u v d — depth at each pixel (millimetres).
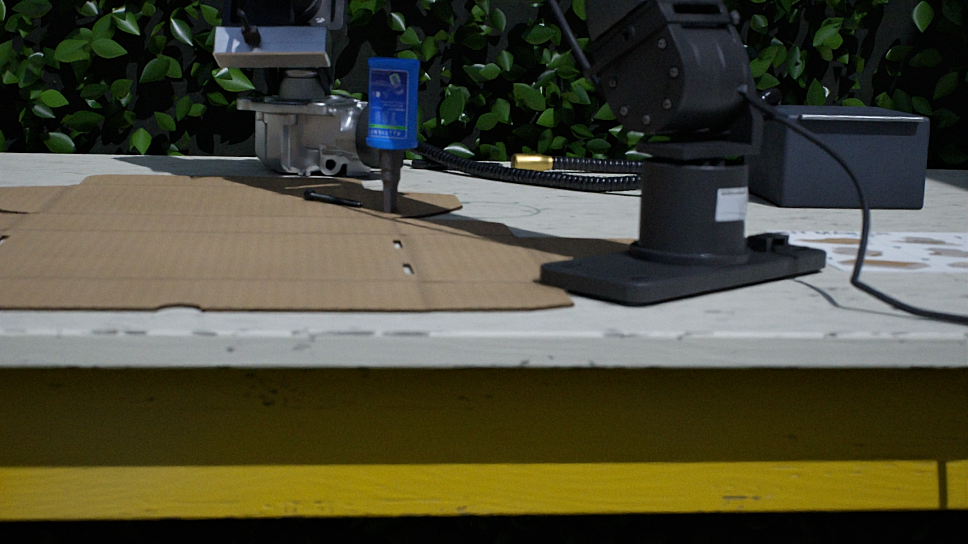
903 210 1223
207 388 763
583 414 790
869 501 819
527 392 784
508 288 829
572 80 1554
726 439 802
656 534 1623
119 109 1498
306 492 779
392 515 788
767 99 1253
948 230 1120
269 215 1069
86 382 755
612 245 985
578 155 1565
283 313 762
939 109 1601
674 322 770
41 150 1513
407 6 1532
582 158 1407
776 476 810
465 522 1587
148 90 1515
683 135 893
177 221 1027
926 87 1613
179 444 767
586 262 857
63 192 1154
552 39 1541
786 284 884
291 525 1613
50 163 1357
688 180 849
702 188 848
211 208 1092
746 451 805
